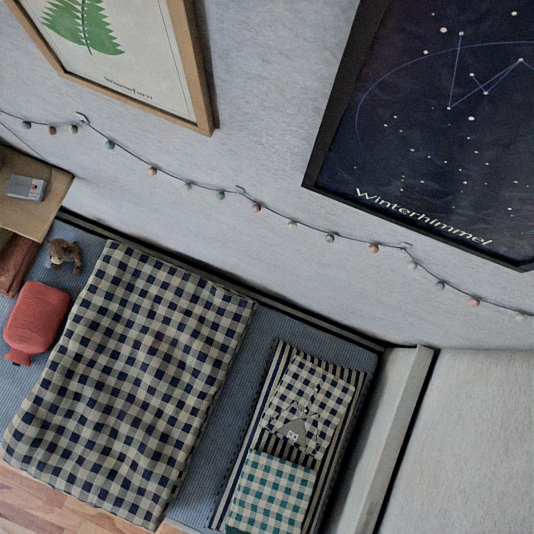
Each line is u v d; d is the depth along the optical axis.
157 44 0.419
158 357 1.671
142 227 1.589
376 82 0.344
